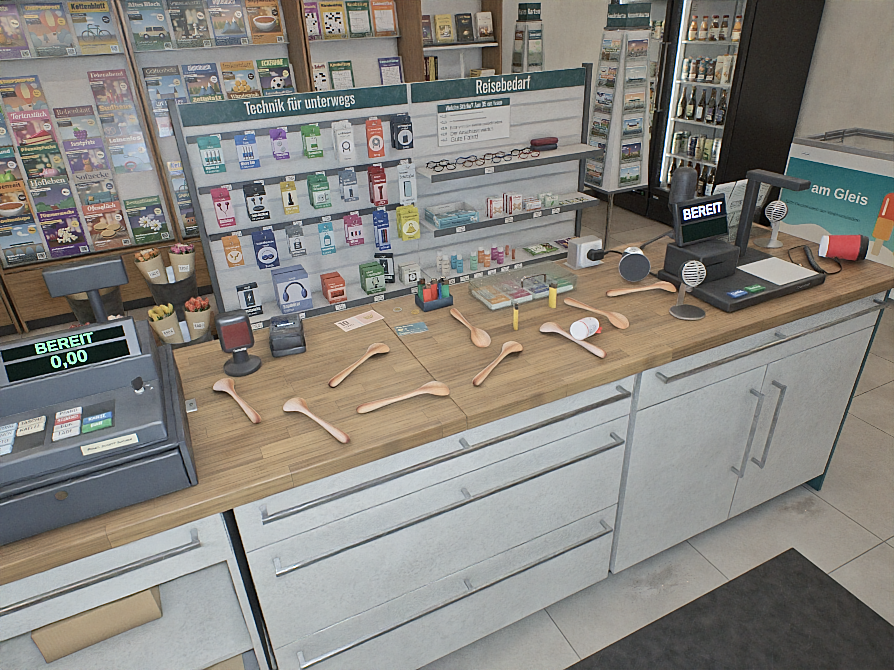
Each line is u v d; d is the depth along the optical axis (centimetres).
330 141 282.4
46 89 356.3
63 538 102.3
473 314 170.9
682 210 174.8
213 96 390.3
